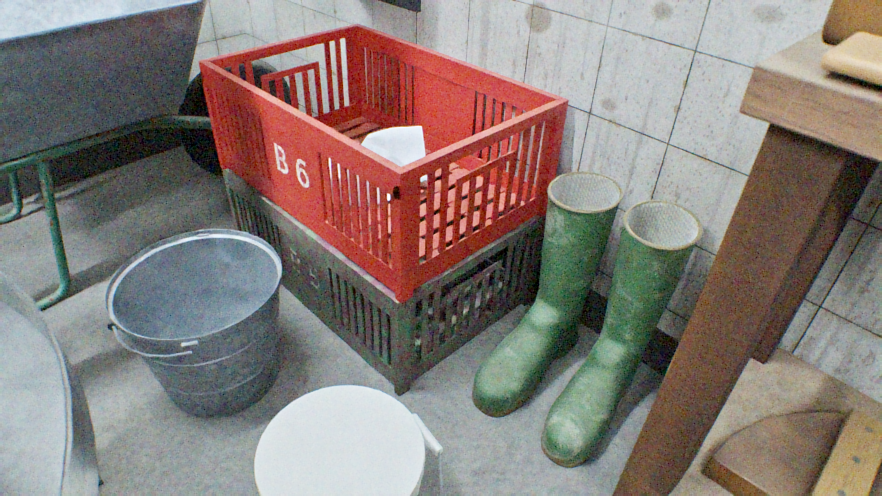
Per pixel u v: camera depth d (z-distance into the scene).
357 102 1.416
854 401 0.800
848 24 0.422
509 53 1.077
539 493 0.918
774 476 0.659
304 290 1.205
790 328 0.891
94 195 1.578
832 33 0.433
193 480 0.913
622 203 1.032
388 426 0.783
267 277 1.056
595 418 0.941
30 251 1.369
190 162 1.742
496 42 1.088
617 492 0.744
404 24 1.253
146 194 1.590
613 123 0.976
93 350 1.124
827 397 0.806
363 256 0.956
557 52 0.999
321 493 0.701
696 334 0.552
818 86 0.373
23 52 0.931
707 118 0.853
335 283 1.078
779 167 0.432
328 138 0.863
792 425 0.718
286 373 1.099
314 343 1.164
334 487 0.708
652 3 0.841
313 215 1.027
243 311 1.138
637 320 0.931
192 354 0.848
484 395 1.005
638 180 0.987
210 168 1.556
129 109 1.153
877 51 0.370
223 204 1.561
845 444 0.661
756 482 0.652
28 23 1.320
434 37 1.203
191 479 0.914
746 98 0.410
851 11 0.418
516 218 1.073
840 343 0.841
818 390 0.816
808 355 0.887
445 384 1.091
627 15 0.877
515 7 1.023
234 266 1.086
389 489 0.709
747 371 0.842
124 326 0.923
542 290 1.046
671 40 0.844
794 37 0.723
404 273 0.882
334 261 1.022
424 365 1.089
